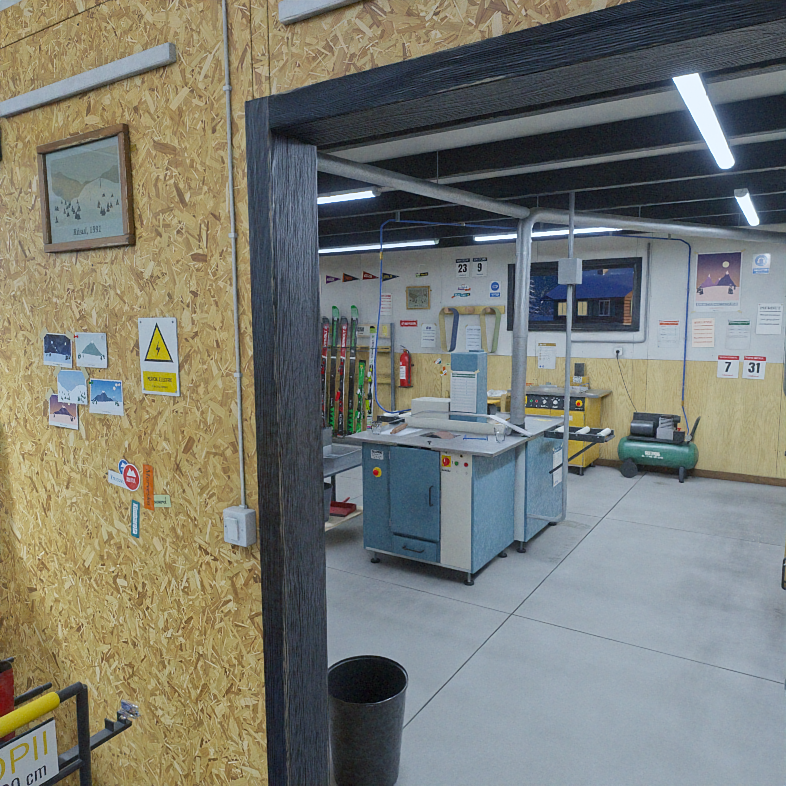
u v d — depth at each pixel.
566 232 5.534
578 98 2.290
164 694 1.797
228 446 1.549
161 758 1.838
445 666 3.100
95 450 1.850
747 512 5.467
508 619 3.574
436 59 1.142
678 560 4.412
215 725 1.690
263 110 1.368
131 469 1.764
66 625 2.039
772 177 4.014
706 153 3.494
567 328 4.163
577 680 2.972
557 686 2.925
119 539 1.833
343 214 4.826
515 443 4.086
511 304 7.571
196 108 1.485
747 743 2.527
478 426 4.422
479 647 3.279
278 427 1.448
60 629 2.061
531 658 3.166
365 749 2.218
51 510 2.013
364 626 3.507
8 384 2.071
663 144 2.881
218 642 1.647
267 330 1.430
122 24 1.591
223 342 1.520
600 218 4.542
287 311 1.450
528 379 7.565
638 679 2.976
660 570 4.242
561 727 2.634
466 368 4.618
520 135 3.201
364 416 8.722
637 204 4.455
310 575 1.577
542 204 4.812
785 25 0.891
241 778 1.656
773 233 5.605
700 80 2.012
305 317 1.504
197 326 1.562
